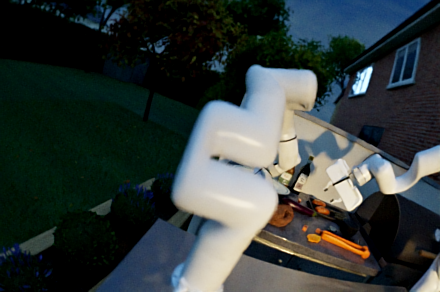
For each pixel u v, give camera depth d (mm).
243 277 449
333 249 673
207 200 274
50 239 649
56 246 573
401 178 535
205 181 276
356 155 1140
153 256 416
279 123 352
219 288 382
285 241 667
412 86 3077
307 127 1214
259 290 416
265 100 354
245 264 501
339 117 8093
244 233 291
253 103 360
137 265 370
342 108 8072
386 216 752
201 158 288
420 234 590
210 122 306
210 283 323
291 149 644
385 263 580
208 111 317
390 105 3954
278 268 518
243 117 325
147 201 1057
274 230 704
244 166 1255
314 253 641
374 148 1088
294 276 496
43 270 426
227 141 317
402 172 1044
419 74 2841
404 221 634
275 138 336
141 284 326
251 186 292
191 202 275
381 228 746
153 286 334
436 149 391
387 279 571
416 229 605
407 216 647
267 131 329
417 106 2783
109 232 741
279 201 987
